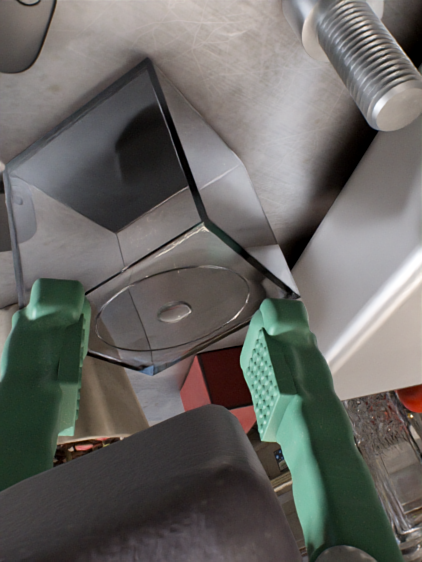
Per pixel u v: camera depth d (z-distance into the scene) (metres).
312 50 0.196
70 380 0.146
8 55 0.177
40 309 0.160
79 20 0.183
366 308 0.276
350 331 0.291
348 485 0.138
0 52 0.176
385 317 0.273
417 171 0.234
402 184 0.243
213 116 0.235
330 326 0.307
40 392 0.142
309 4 0.182
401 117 0.170
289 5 0.193
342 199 0.286
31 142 0.219
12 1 0.164
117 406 0.281
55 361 0.151
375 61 0.166
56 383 0.144
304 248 0.350
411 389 0.613
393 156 0.247
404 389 0.620
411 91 0.162
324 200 0.312
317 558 0.118
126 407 0.287
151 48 0.199
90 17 0.183
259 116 0.243
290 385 0.161
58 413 0.141
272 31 0.208
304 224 0.327
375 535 0.127
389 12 0.217
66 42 0.188
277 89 0.233
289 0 0.192
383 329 0.286
